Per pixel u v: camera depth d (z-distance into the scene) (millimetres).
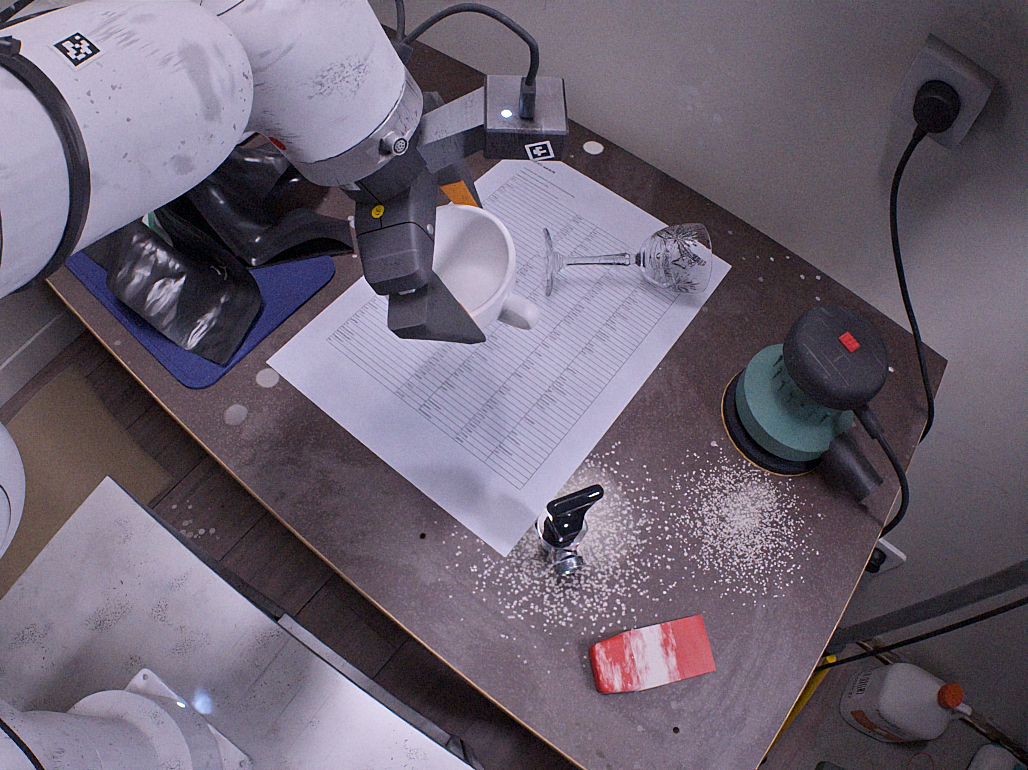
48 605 519
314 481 574
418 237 346
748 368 603
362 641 1248
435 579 541
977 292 615
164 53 182
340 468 582
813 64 575
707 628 534
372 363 634
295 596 1279
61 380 1462
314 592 1287
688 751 484
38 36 155
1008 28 416
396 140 302
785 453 578
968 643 1027
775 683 513
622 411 629
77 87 160
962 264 607
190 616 531
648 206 763
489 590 540
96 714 416
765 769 1164
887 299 707
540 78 329
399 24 307
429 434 603
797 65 588
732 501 592
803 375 512
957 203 567
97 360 1499
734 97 663
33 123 149
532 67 291
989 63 452
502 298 448
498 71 857
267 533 1337
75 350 1508
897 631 1165
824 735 1209
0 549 191
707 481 600
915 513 913
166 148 192
